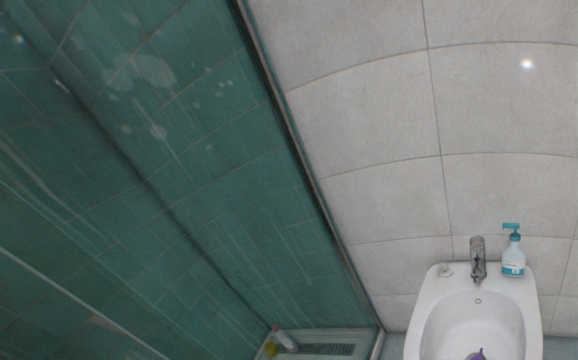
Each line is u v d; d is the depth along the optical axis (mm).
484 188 578
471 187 578
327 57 288
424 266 821
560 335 1081
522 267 686
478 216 652
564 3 212
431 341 687
